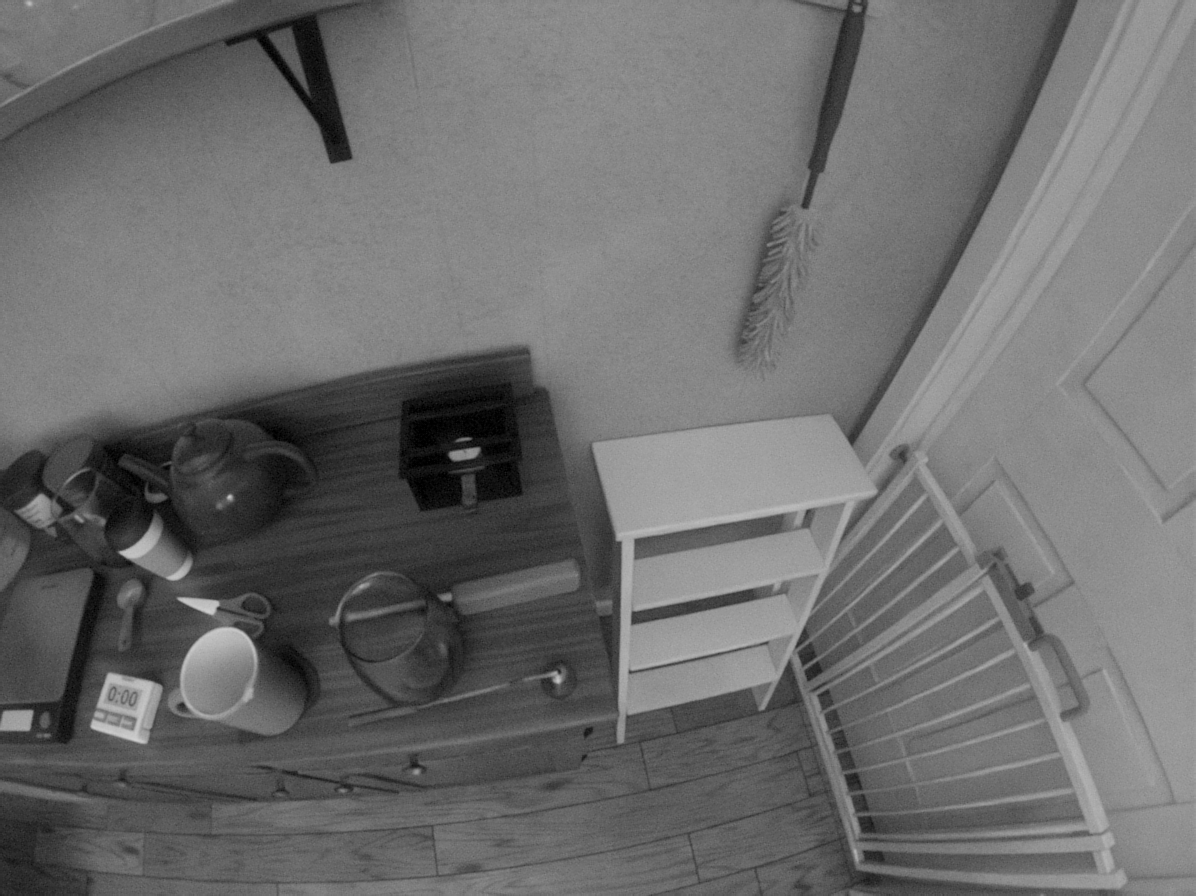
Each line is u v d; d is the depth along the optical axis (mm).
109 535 416
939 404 696
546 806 1132
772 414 798
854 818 1028
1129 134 291
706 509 708
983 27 295
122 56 146
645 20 313
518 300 548
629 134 403
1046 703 508
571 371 655
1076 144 322
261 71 291
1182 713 352
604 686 439
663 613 1405
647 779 1161
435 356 593
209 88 287
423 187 416
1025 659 547
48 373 452
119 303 419
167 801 926
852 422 851
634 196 459
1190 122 228
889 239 526
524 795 1147
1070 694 529
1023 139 369
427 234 459
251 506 480
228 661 403
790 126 403
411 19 288
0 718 376
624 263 527
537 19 305
